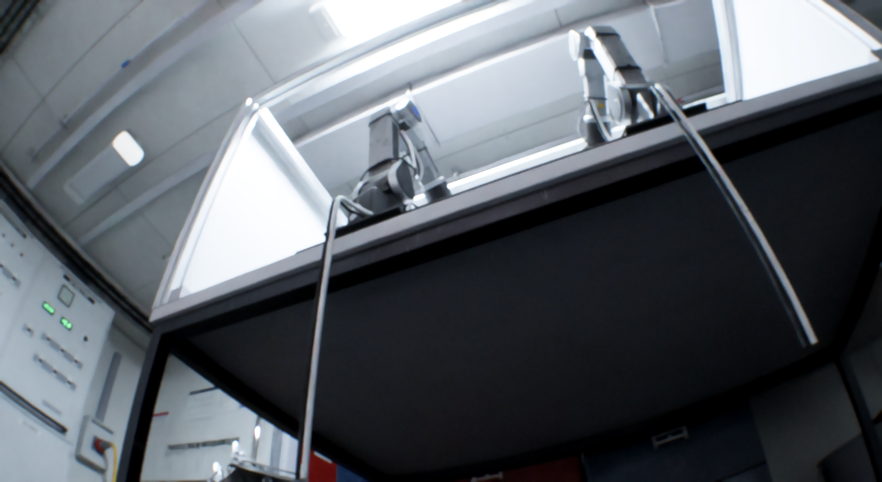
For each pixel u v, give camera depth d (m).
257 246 1.258
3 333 1.939
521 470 1.520
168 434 3.041
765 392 1.698
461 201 0.678
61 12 1.642
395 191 0.839
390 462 1.304
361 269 0.694
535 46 1.952
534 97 2.123
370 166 0.918
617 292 0.811
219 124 2.228
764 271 0.803
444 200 0.694
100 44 1.817
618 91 0.749
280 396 1.016
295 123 2.267
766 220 0.709
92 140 2.187
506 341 0.892
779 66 1.031
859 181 0.651
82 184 2.273
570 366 0.971
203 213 1.024
